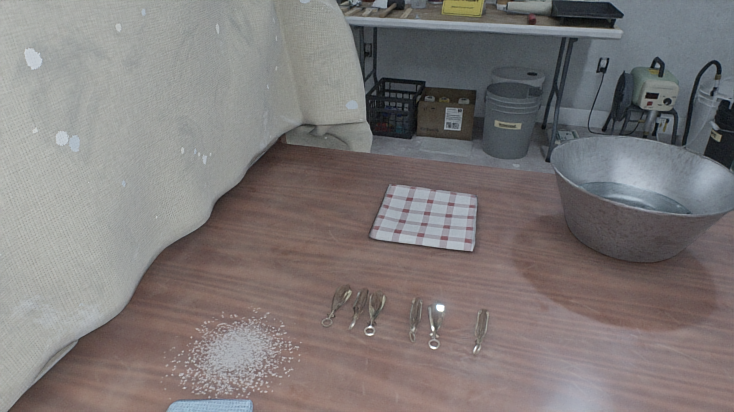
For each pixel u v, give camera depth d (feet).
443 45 10.428
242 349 1.793
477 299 2.034
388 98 9.503
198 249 2.333
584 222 2.231
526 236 2.439
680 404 1.597
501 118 8.640
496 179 2.972
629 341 1.834
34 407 1.578
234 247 2.349
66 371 1.704
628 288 2.098
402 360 1.752
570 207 2.282
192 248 2.340
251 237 2.423
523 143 8.885
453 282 2.129
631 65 9.693
